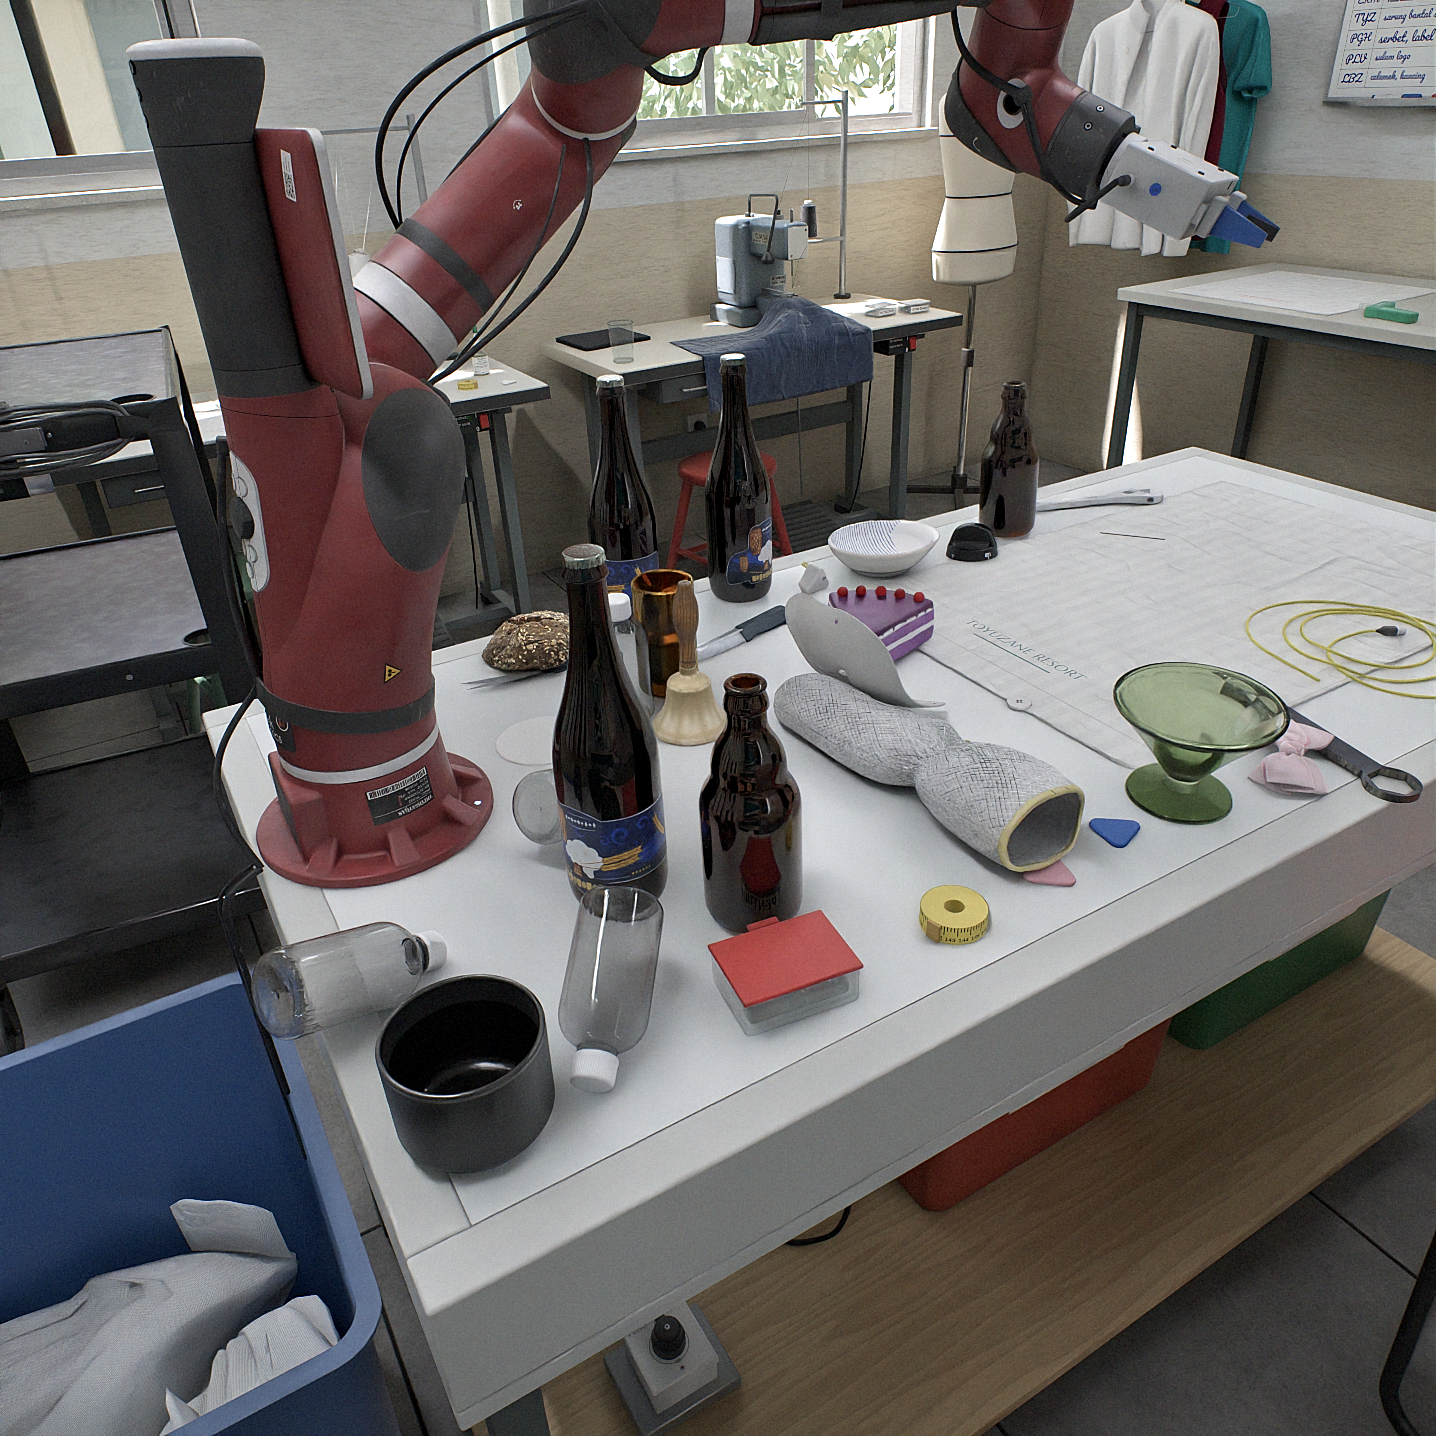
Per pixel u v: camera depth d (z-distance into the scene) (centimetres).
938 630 129.5
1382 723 108.3
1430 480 329.3
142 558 212.7
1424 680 115.1
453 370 98.8
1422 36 296.1
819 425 383.6
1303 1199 158.0
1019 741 108.2
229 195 72.2
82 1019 199.5
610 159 106.6
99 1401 106.9
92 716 299.1
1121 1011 86.9
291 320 77.4
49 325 276.2
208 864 205.7
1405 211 314.0
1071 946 82.7
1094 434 433.7
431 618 90.3
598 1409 119.7
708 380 306.6
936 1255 133.5
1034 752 106.4
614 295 348.1
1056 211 418.6
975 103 105.9
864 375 333.7
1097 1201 139.0
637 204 339.9
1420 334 253.8
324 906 90.5
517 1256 62.6
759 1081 73.0
